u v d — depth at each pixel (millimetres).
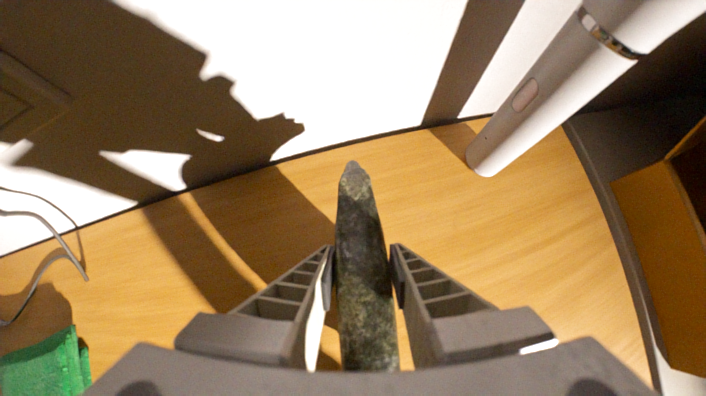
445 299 56
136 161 120
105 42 54
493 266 149
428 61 117
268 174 171
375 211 96
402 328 139
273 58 92
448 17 90
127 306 140
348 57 104
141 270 149
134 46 61
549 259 148
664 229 134
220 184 170
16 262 147
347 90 127
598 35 52
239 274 150
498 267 148
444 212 161
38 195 103
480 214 160
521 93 97
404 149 176
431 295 66
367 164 172
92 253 153
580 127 207
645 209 150
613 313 131
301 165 173
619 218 175
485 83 146
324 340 137
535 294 141
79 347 127
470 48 111
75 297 140
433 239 156
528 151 175
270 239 157
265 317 60
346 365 74
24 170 81
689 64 151
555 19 93
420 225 159
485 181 167
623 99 218
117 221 162
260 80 102
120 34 55
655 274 144
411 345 61
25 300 132
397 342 78
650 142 203
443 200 164
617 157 196
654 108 222
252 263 152
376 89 132
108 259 152
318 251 97
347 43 95
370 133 180
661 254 138
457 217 160
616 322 129
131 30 56
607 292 137
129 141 103
